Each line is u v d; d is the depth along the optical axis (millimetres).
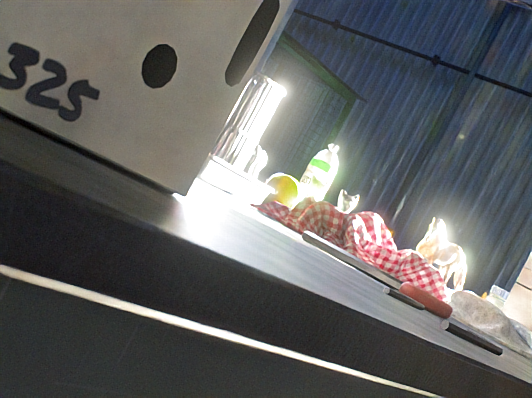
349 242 1301
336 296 324
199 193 654
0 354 251
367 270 908
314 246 971
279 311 270
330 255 973
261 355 348
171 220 261
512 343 1198
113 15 334
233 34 384
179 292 233
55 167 228
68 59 327
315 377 386
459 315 1290
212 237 282
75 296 263
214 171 1323
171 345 305
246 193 1411
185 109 381
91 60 335
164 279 226
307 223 1318
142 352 295
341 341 306
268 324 269
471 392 416
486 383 426
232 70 404
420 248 1839
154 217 240
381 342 328
